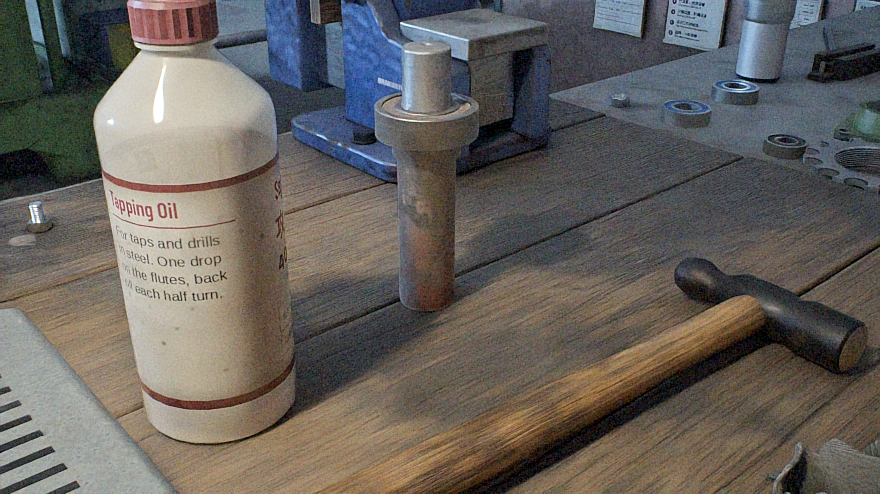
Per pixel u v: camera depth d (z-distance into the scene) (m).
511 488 0.343
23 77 2.748
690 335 0.405
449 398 0.396
